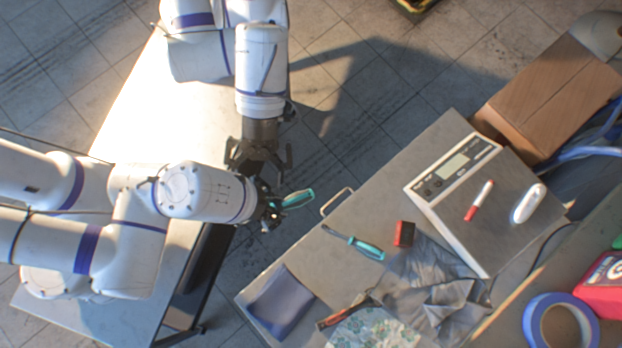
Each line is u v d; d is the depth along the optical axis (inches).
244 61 31.86
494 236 45.98
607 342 28.08
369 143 87.83
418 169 51.76
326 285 48.15
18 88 89.71
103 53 92.07
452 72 92.20
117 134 56.20
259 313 46.71
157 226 30.25
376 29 94.59
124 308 50.72
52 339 77.39
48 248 27.62
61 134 87.30
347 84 91.10
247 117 34.09
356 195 50.83
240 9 48.60
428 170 50.69
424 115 89.57
